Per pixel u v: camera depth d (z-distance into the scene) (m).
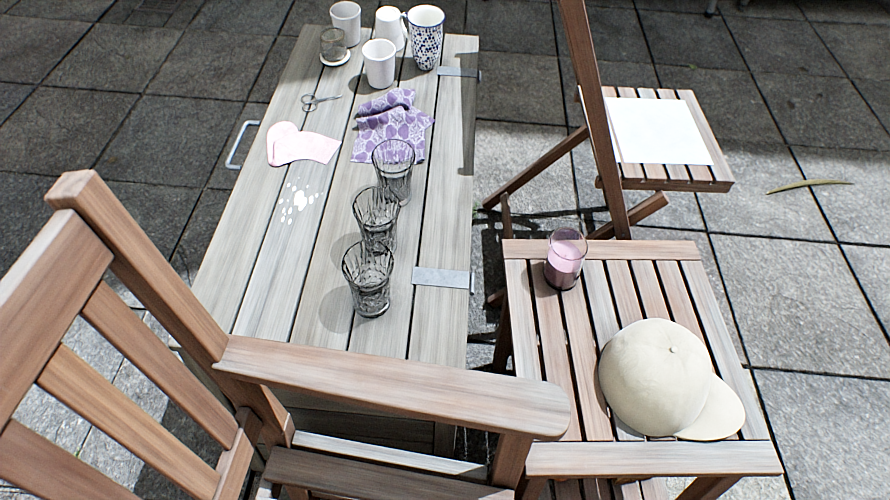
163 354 0.640
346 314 0.890
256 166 1.102
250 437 0.799
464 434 1.334
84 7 2.543
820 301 1.616
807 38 2.558
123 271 0.594
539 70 2.324
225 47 2.369
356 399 0.697
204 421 0.708
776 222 1.813
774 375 1.460
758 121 2.151
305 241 0.983
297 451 0.883
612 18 2.622
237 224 1.004
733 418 0.882
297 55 1.356
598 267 1.097
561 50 2.429
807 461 1.319
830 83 2.329
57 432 1.307
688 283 1.079
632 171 1.243
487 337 1.505
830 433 1.365
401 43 1.377
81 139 1.967
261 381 0.714
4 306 0.457
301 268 0.945
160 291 0.618
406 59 1.357
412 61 1.353
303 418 1.037
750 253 1.725
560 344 0.984
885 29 2.626
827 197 1.894
